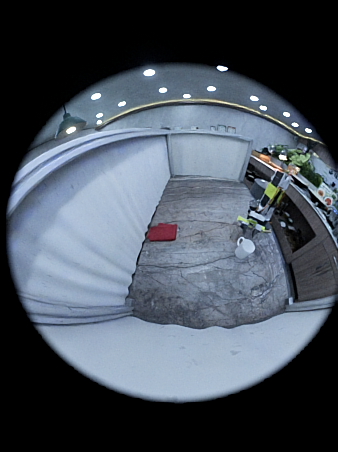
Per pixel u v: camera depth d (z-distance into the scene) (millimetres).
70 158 94
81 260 194
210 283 443
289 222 1225
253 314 309
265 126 1616
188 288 439
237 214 707
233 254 522
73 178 146
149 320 826
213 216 705
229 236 595
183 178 1114
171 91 959
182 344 171
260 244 537
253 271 445
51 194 97
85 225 211
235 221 666
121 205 376
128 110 1711
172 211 761
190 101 1536
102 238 285
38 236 77
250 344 125
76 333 74
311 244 569
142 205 570
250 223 496
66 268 148
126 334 179
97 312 175
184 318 352
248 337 173
